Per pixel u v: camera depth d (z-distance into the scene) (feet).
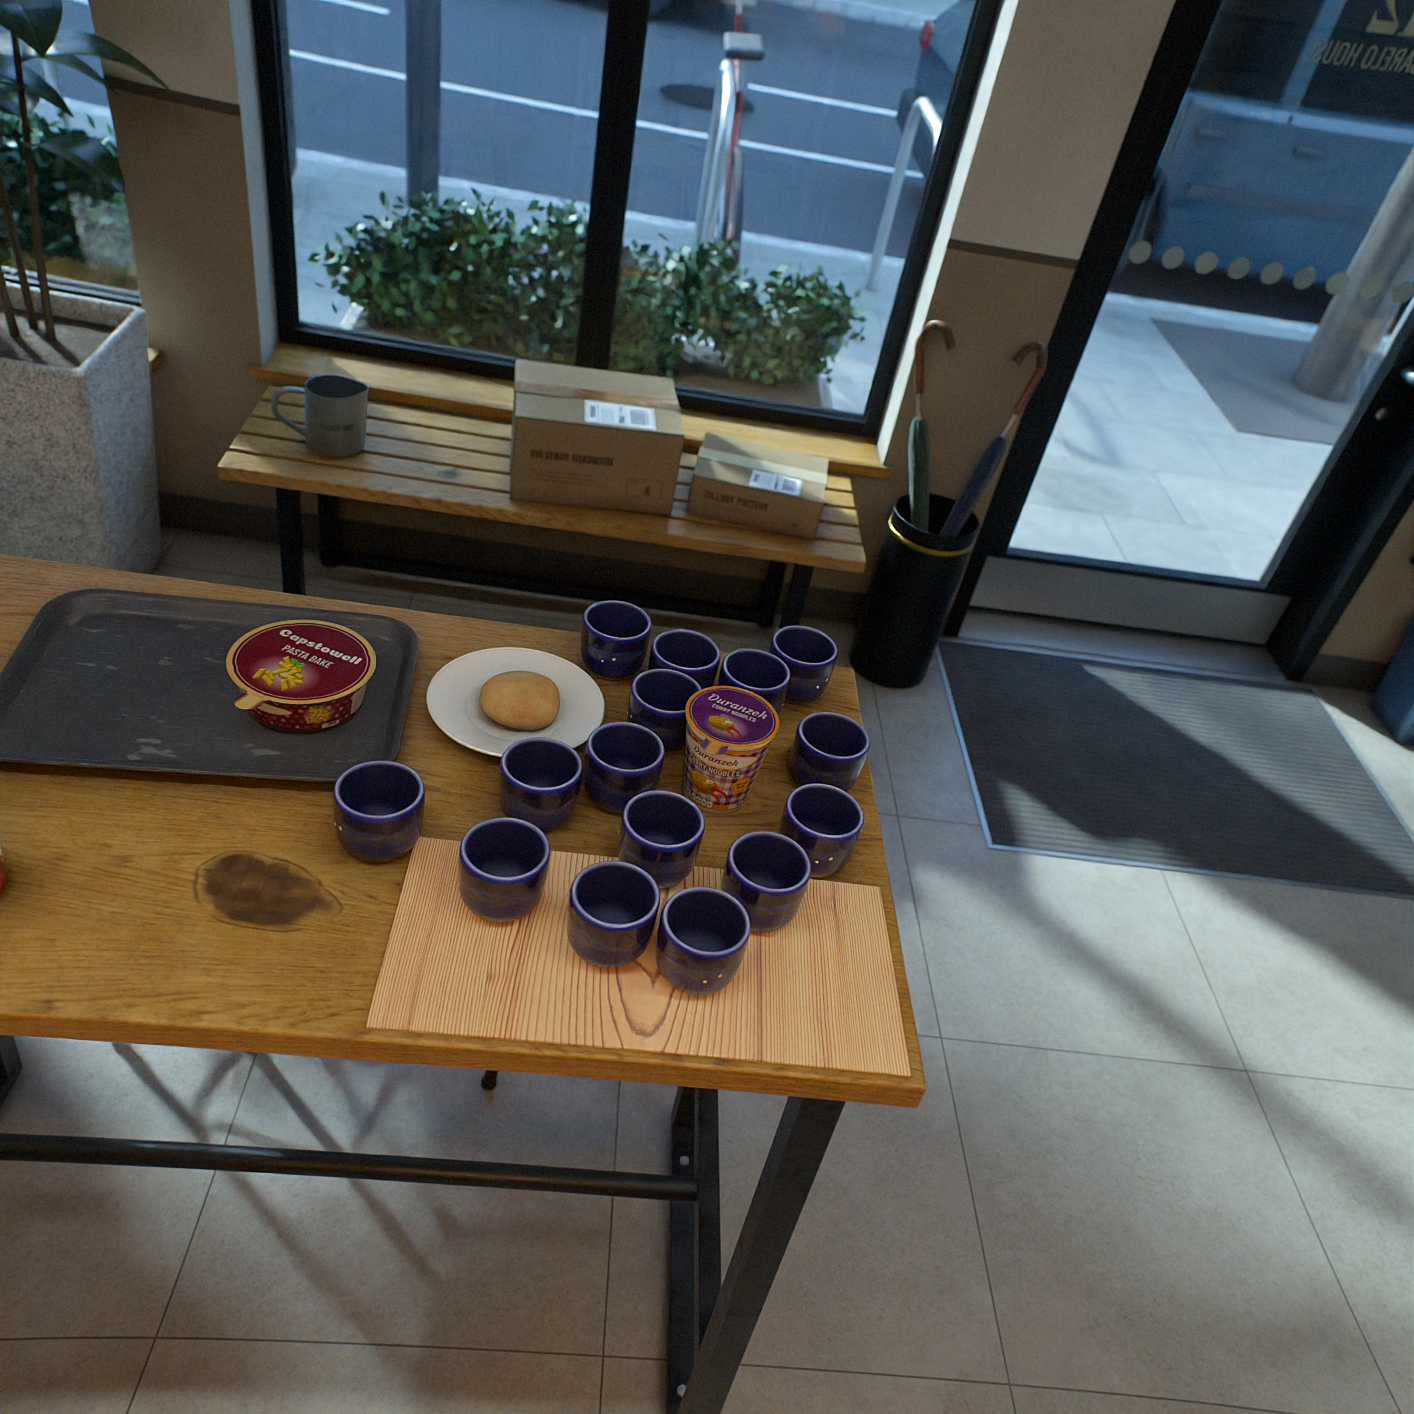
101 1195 5.884
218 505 10.072
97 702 3.970
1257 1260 6.687
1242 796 9.879
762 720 3.954
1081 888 8.717
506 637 4.643
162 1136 6.149
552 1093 6.690
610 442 8.455
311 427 8.577
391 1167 5.337
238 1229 5.860
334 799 3.534
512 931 3.530
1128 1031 7.763
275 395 8.431
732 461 9.006
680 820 3.814
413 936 3.457
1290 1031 8.013
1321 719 10.969
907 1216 6.501
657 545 10.371
